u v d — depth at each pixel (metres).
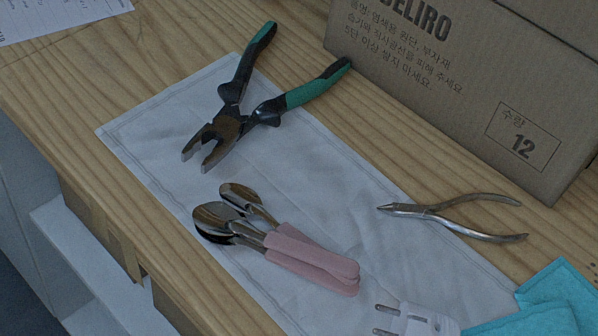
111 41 0.669
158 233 0.541
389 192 0.586
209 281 0.520
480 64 0.560
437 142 0.629
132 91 0.631
